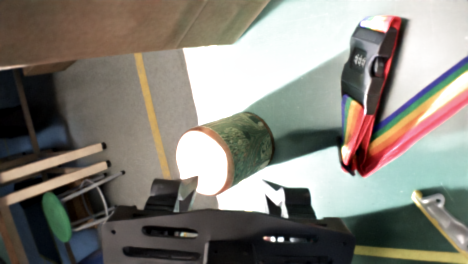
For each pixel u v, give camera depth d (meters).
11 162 2.241
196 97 0.467
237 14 0.348
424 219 0.324
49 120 2.487
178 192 0.219
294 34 0.360
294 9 0.353
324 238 0.187
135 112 1.784
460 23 0.266
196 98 0.467
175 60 1.516
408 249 0.341
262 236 0.184
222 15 0.333
